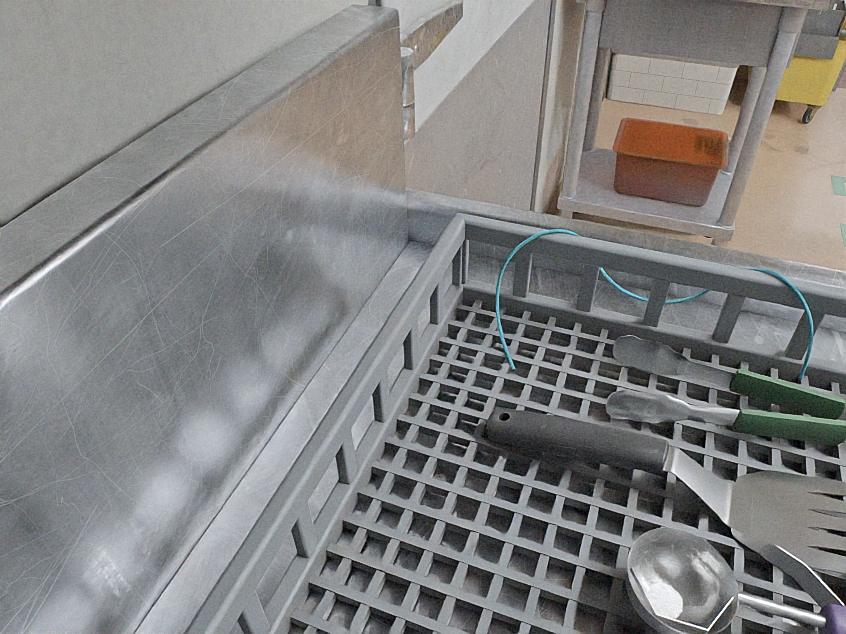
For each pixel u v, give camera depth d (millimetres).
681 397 530
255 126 409
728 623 361
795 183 2518
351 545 437
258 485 490
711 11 1552
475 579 431
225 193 396
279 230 465
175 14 415
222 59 469
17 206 340
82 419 326
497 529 459
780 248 2188
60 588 337
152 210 340
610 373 572
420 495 466
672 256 533
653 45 1650
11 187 334
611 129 2898
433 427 512
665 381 552
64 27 341
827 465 481
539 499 476
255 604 356
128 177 343
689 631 379
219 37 460
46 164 351
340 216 554
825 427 475
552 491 465
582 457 464
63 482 323
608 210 1940
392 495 481
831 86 2779
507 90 1286
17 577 307
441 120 952
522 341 585
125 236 326
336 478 494
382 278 682
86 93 365
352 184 562
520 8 1244
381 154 605
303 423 535
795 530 426
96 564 360
